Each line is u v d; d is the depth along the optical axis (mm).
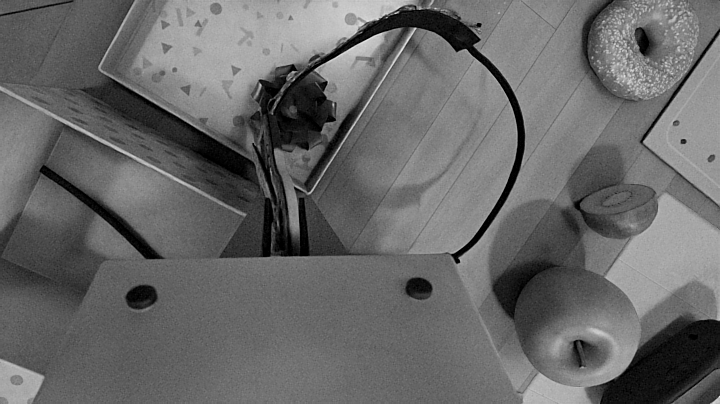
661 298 429
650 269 420
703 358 389
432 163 366
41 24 1080
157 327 88
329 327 92
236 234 148
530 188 384
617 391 418
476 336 93
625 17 338
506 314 409
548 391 435
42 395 74
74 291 344
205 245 354
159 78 321
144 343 85
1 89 221
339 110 344
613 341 316
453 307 99
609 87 359
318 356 85
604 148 385
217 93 329
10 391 326
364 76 341
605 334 316
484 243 389
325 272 105
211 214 349
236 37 322
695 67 376
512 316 410
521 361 423
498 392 82
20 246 334
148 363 81
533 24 352
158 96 324
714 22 373
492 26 348
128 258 347
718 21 373
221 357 84
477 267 394
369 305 98
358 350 87
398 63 344
